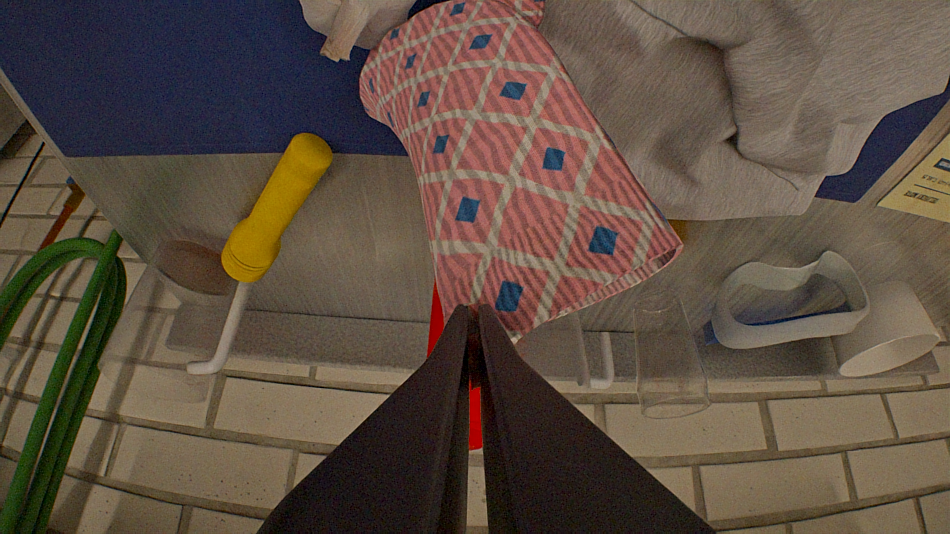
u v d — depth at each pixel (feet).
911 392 1.674
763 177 0.978
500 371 0.250
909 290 1.327
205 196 1.118
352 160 1.010
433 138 0.456
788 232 1.160
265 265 1.167
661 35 0.622
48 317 1.633
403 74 0.555
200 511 1.298
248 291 1.237
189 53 0.758
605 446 0.185
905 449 1.516
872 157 0.895
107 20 0.679
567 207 0.375
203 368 1.097
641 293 1.465
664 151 0.904
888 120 0.801
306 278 1.455
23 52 0.706
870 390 1.692
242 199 1.128
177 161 1.007
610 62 0.711
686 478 1.472
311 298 1.570
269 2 0.685
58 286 1.731
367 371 1.641
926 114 0.769
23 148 2.257
